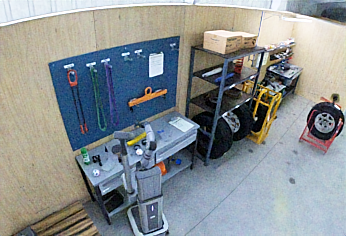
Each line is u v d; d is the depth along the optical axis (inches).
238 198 111.96
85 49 69.52
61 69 66.00
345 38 168.34
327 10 345.79
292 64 223.64
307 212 100.91
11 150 64.14
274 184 120.13
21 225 79.01
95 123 86.92
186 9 93.00
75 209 94.26
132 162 86.26
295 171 129.04
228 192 115.64
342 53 176.24
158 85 103.38
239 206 107.35
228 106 121.75
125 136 55.87
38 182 78.16
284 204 107.03
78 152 87.63
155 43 89.75
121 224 95.96
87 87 76.63
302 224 94.70
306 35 200.07
